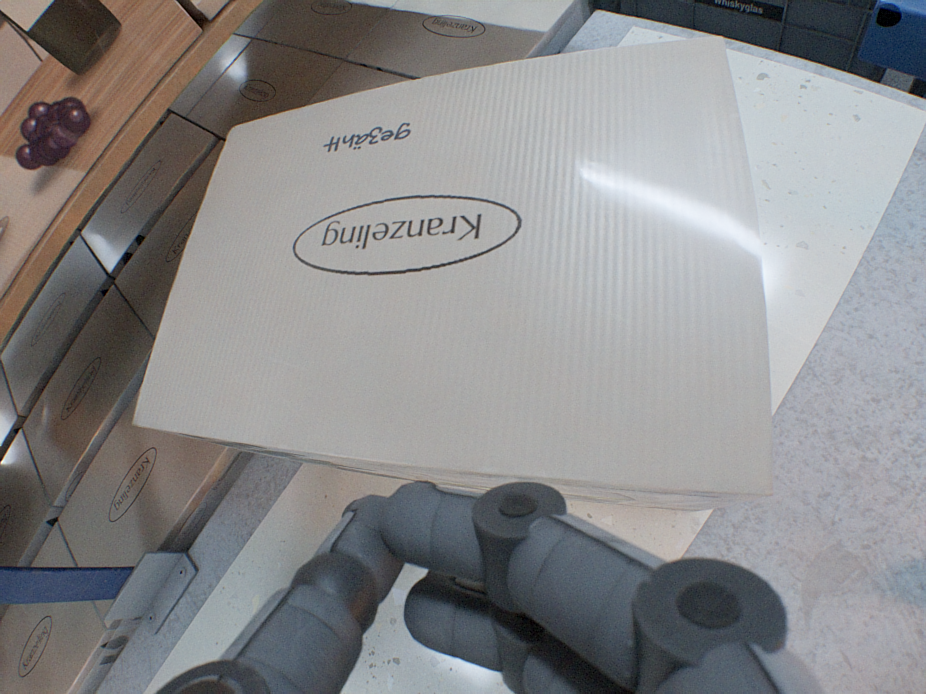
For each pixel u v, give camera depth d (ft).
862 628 0.854
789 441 1.025
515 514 0.253
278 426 0.603
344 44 2.112
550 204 0.571
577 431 0.474
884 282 1.052
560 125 0.609
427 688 1.109
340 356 0.603
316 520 1.365
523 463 0.483
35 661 1.574
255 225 0.750
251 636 0.234
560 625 0.207
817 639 0.879
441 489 0.297
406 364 0.566
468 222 0.603
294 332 0.644
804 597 0.914
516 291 0.548
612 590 0.195
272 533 1.401
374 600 0.292
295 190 0.744
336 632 0.253
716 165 0.515
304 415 0.594
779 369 1.078
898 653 0.813
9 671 1.612
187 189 2.162
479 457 0.500
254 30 2.506
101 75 0.798
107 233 2.325
